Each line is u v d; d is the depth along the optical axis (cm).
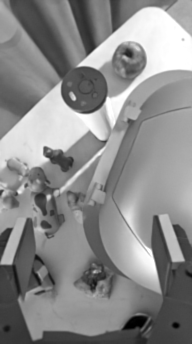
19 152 60.4
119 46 54.0
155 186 27.1
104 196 32.2
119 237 29.2
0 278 11.0
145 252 27.4
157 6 133.2
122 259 29.7
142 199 27.5
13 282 11.9
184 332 8.3
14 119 110.7
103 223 31.7
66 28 79.4
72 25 79.5
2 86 92.9
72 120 59.7
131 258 28.7
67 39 86.8
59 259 59.1
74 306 58.6
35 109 60.4
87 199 33.3
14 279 12.1
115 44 59.4
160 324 8.6
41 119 60.2
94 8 82.8
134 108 32.2
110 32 100.1
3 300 10.1
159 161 27.3
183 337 8.1
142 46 54.2
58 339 8.9
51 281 57.7
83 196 54.7
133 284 57.8
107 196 31.6
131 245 28.2
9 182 60.4
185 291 10.4
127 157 31.0
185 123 27.1
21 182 60.2
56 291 59.0
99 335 9.0
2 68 83.4
